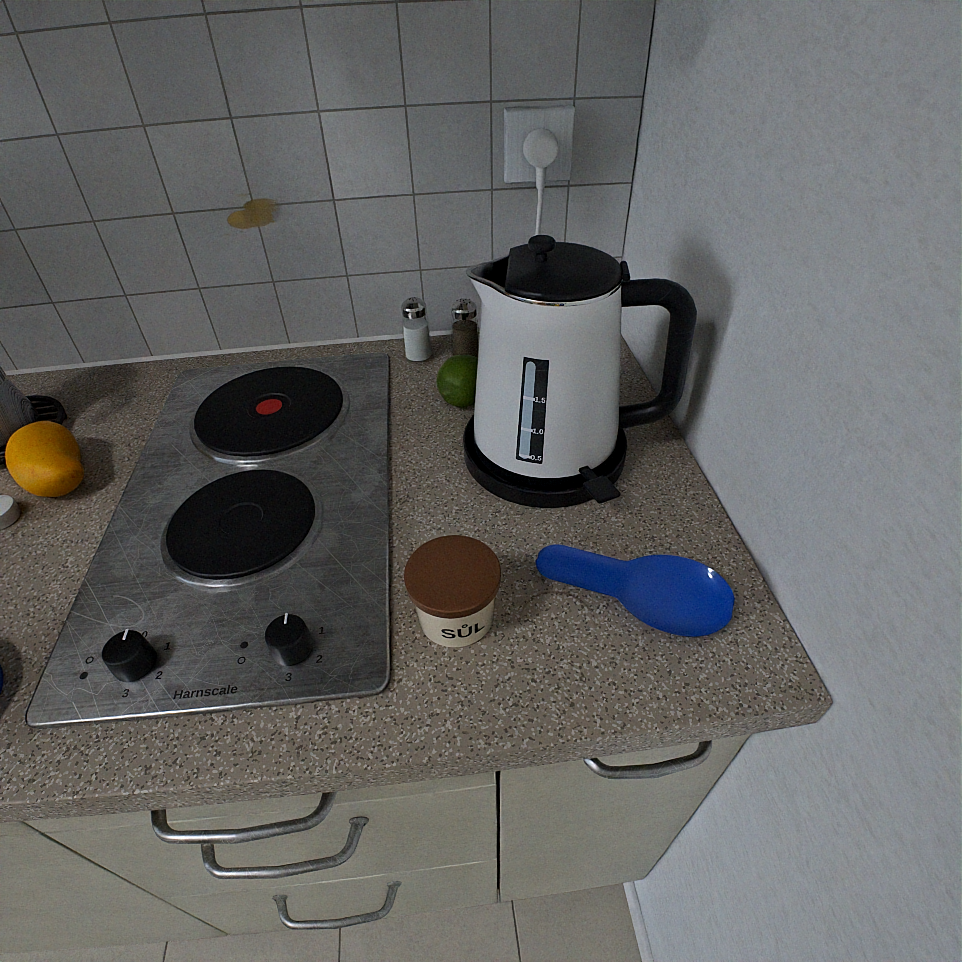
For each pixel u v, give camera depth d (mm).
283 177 696
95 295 761
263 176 692
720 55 507
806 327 436
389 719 440
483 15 610
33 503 619
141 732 433
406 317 762
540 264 505
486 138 694
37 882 647
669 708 441
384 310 830
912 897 368
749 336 517
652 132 672
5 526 591
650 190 698
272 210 719
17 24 558
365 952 1032
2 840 546
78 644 482
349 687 452
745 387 533
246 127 654
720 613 490
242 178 690
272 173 691
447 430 697
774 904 553
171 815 539
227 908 802
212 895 747
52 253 717
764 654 472
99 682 456
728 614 487
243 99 635
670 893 863
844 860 440
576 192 751
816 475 442
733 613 502
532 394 531
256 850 634
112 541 568
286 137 667
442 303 834
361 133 674
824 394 423
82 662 470
